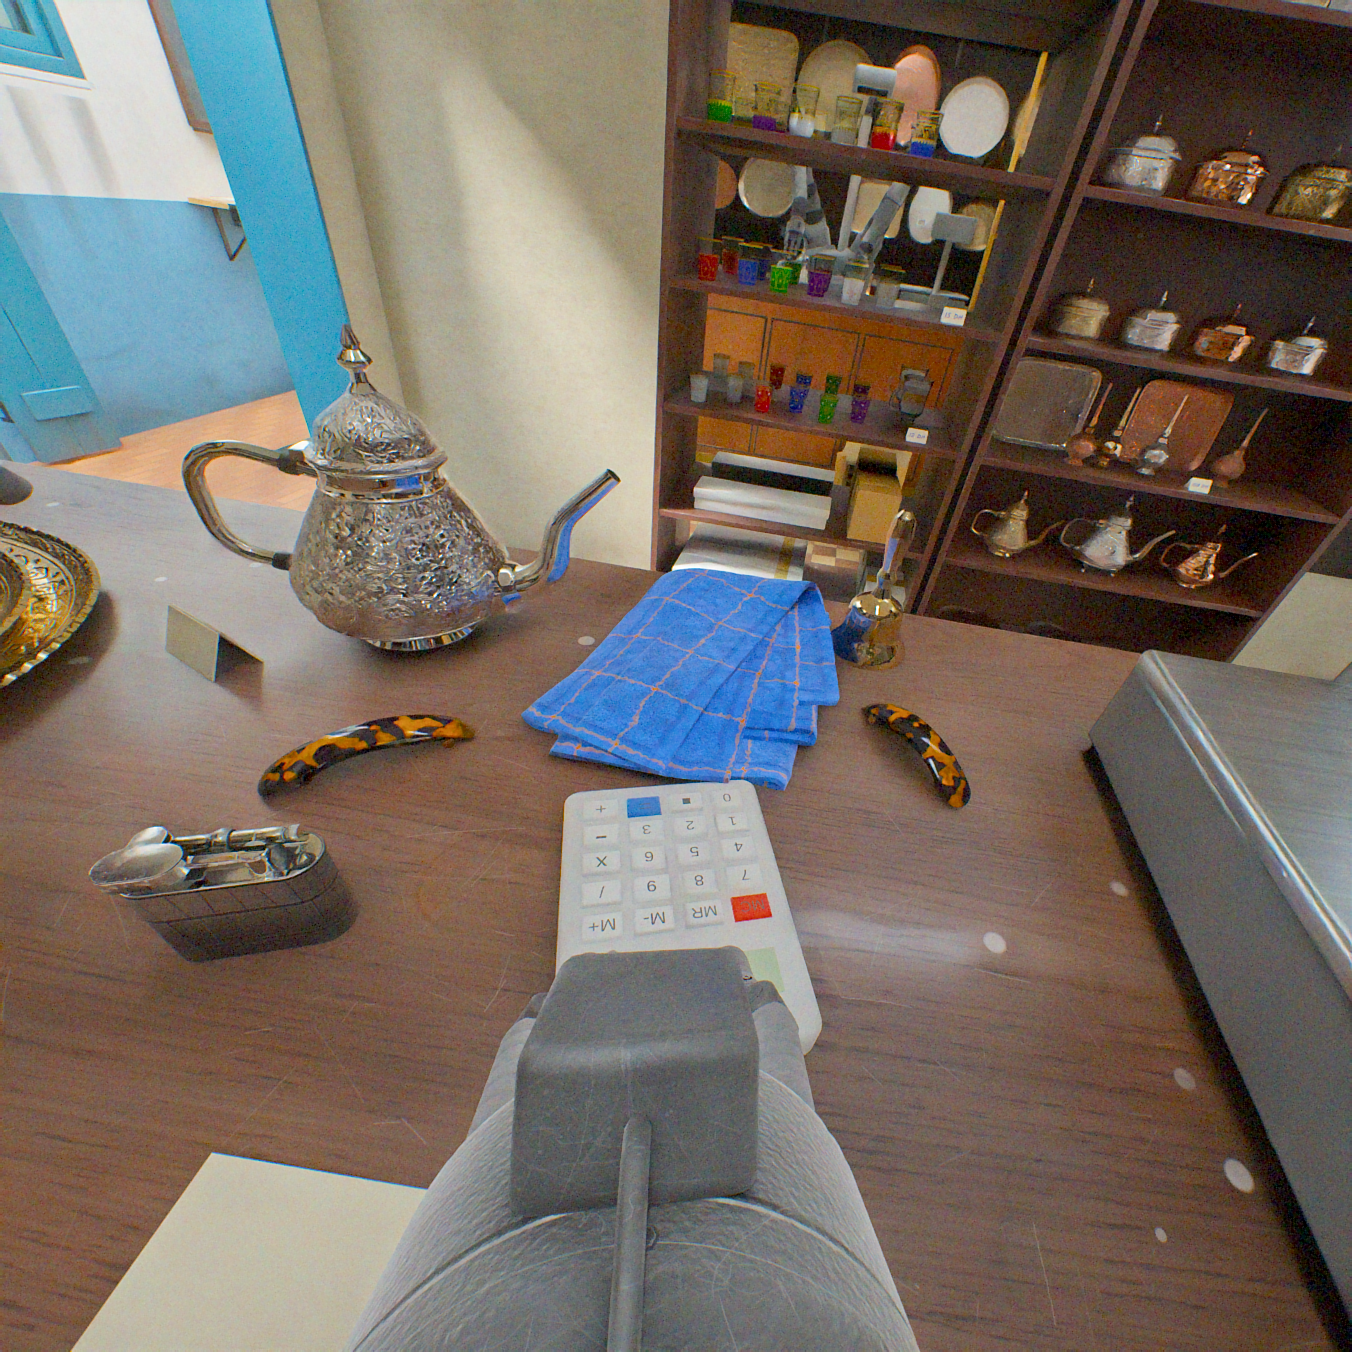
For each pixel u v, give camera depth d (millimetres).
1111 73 1160
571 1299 68
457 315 1735
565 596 502
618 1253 68
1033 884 333
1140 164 1250
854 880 320
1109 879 343
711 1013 91
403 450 348
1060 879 339
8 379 2154
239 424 2913
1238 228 1343
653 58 1362
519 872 297
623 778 354
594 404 1849
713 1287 70
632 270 1620
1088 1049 267
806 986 254
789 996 250
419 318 1751
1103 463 1664
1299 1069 228
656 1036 84
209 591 442
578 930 262
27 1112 203
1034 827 367
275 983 244
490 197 1554
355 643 418
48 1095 207
